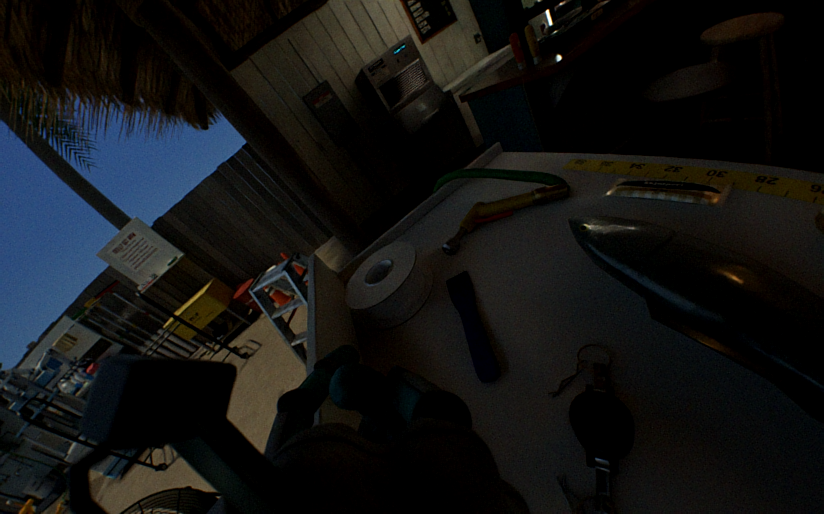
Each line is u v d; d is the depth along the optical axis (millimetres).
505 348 287
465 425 92
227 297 3349
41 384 2279
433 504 66
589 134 1476
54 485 3279
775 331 133
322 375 184
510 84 1226
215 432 56
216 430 56
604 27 976
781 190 217
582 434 170
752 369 136
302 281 1668
